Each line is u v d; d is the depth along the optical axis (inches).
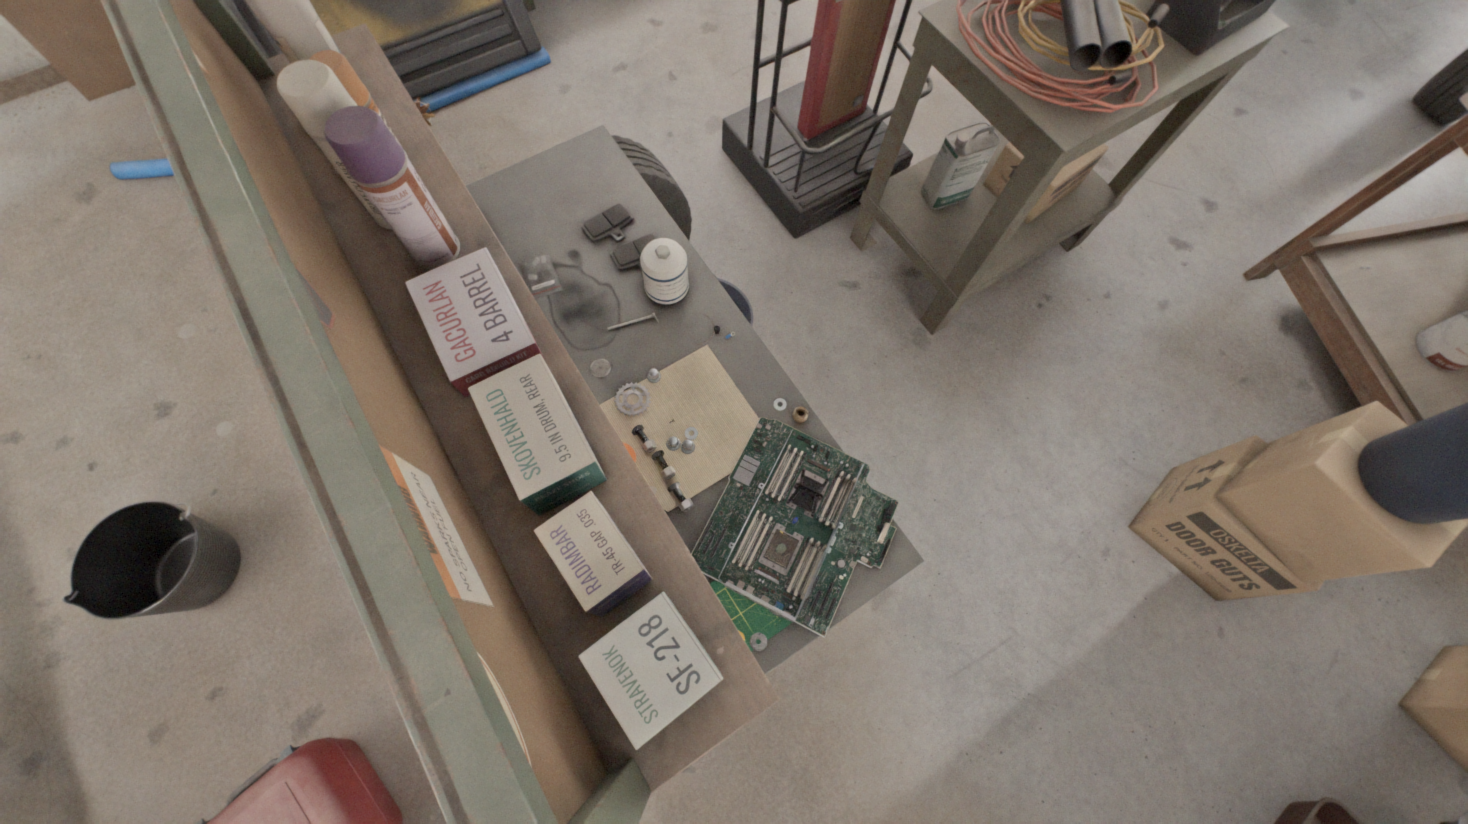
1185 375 85.88
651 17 107.74
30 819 63.02
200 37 27.56
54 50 91.01
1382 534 53.21
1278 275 92.49
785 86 102.93
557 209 49.90
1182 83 57.38
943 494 78.57
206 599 69.06
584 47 104.61
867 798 66.18
